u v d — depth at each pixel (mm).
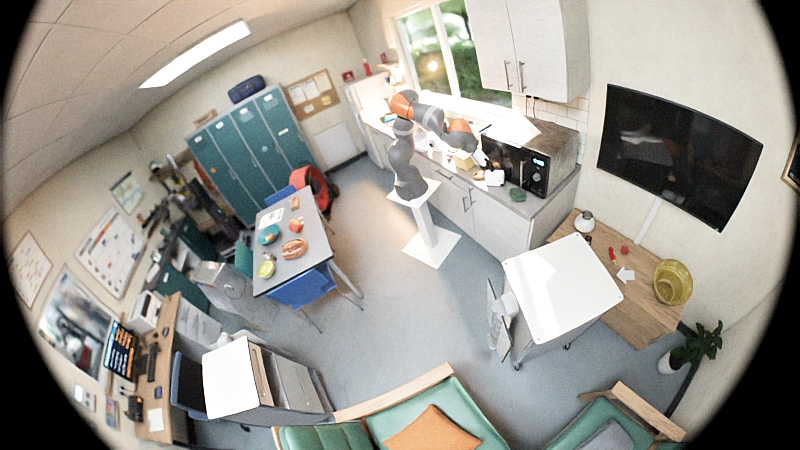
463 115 2193
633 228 992
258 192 3182
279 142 3076
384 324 1677
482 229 1745
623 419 288
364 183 3573
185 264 2392
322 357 1506
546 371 976
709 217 429
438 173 1985
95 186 1189
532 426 691
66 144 568
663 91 574
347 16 3192
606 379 705
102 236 1103
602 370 774
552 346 883
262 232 1891
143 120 2202
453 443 531
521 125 1318
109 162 1529
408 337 1532
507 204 1232
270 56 2934
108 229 1234
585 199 1322
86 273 693
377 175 3655
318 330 1688
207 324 1649
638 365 630
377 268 2197
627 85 749
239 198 3062
